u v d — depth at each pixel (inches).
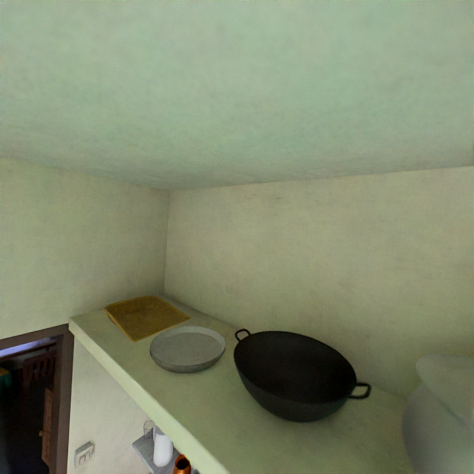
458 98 13.74
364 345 31.77
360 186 32.65
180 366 29.98
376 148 22.40
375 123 17.47
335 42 10.33
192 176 41.47
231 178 40.89
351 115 16.54
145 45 11.27
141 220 56.05
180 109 17.36
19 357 144.25
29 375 116.06
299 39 10.30
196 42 10.87
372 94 13.92
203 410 24.77
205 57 11.80
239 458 19.89
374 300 31.17
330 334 34.66
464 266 25.76
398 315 29.44
